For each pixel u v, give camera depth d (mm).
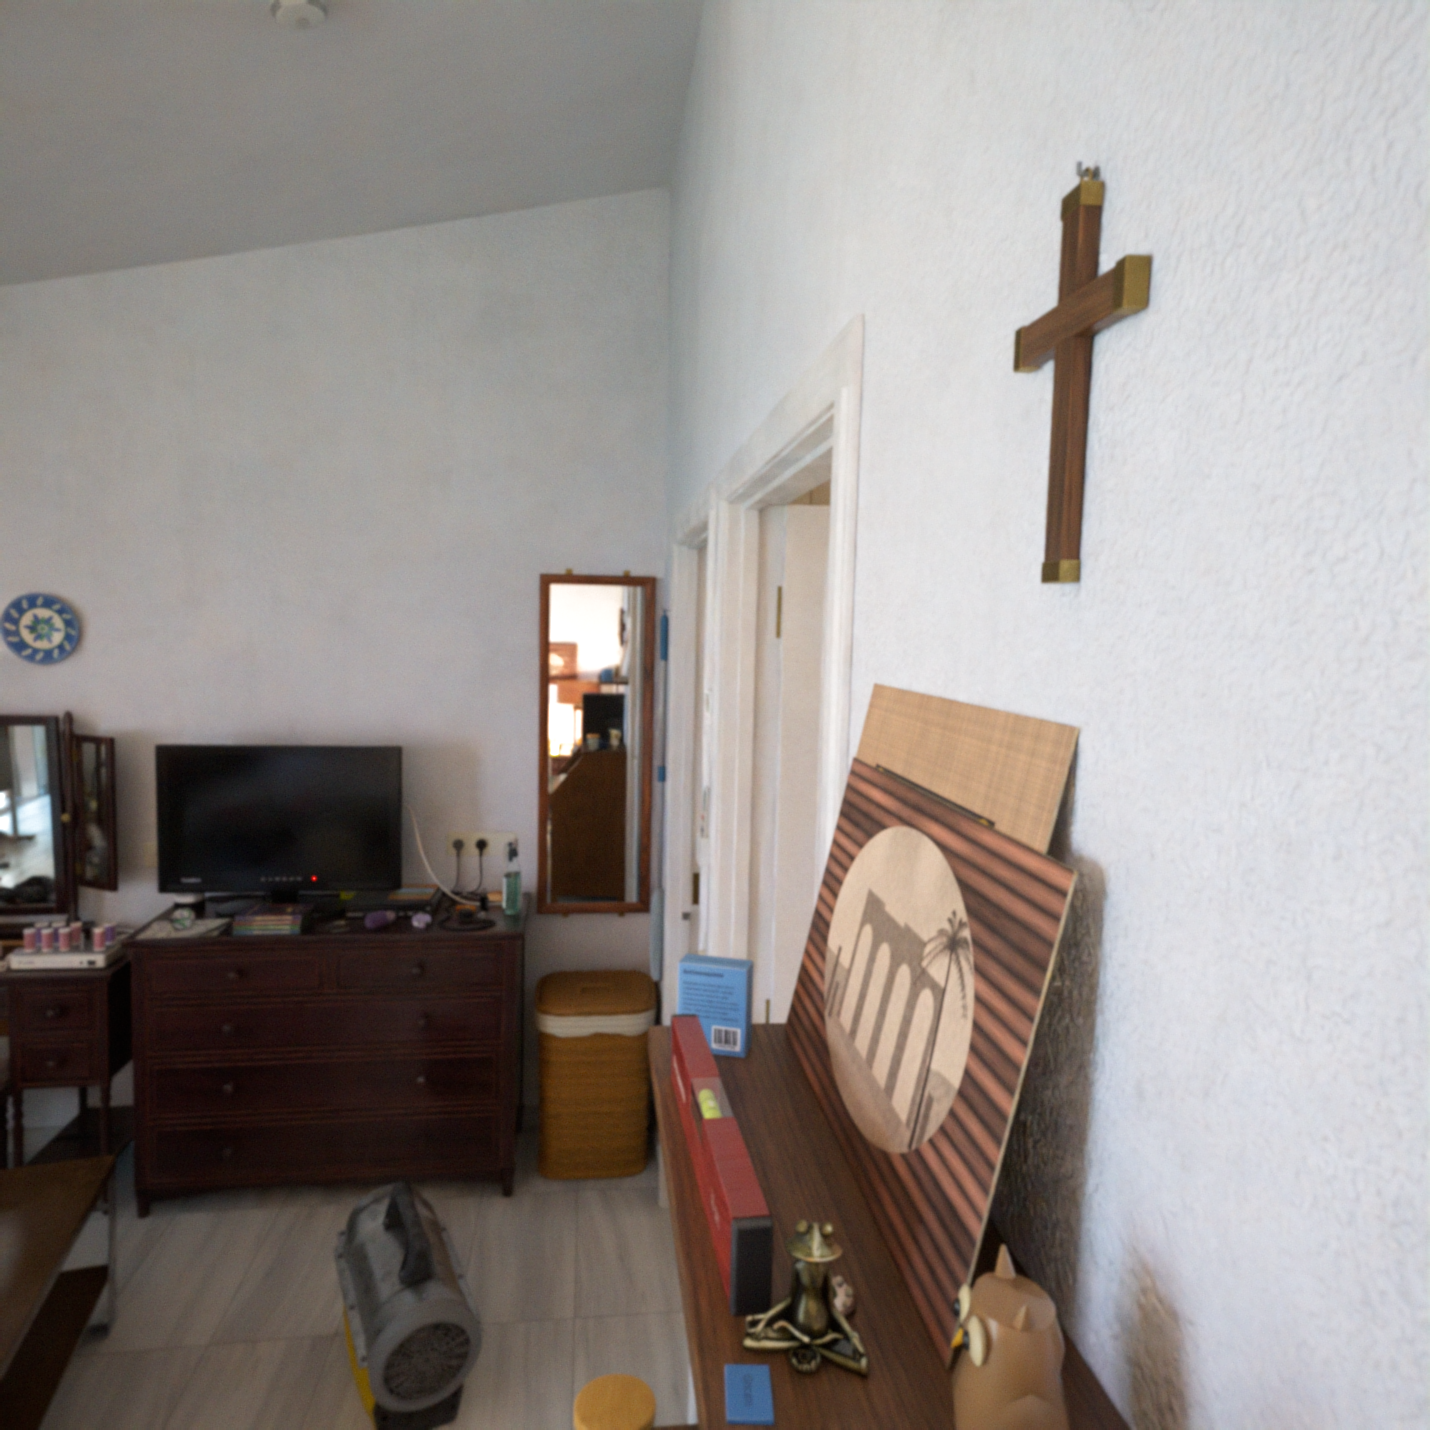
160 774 3265
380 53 2444
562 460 3560
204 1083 3140
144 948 3084
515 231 3475
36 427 3363
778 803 1978
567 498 3574
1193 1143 448
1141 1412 490
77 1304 2542
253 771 3296
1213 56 447
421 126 2806
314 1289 2848
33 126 2484
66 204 2872
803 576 1941
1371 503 351
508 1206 3247
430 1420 2368
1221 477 432
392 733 3578
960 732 707
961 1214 549
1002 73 673
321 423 3459
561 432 3551
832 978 852
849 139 1068
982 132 705
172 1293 2831
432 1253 2462
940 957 649
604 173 3319
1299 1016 383
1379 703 346
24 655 3401
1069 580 551
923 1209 594
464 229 3456
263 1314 2749
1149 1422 484
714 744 2015
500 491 3546
